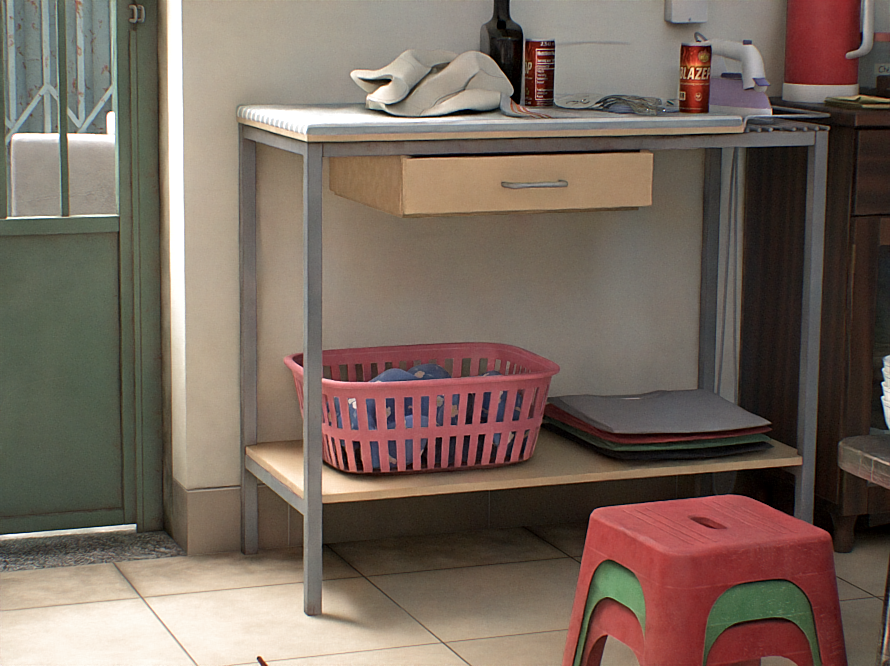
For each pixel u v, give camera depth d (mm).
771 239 4216
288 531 4090
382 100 3651
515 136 3646
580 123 3682
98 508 4169
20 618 3643
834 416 4029
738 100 3927
